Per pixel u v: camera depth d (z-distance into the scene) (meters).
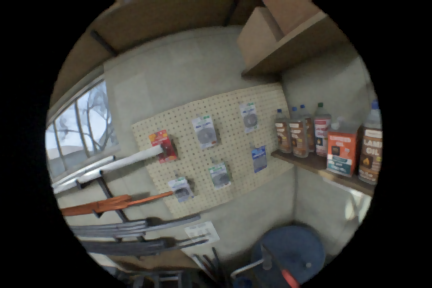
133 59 0.490
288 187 0.818
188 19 0.439
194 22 0.478
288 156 0.575
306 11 0.142
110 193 0.541
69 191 0.455
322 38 0.201
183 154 0.597
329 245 0.424
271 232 0.775
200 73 0.583
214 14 0.442
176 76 0.560
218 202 0.673
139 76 0.516
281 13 0.213
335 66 0.290
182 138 0.586
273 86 0.652
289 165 0.755
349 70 0.234
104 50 0.365
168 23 0.421
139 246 0.512
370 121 0.152
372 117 0.160
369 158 0.157
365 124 0.164
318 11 0.113
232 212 0.734
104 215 0.548
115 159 0.485
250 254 0.884
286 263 0.459
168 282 0.529
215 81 0.604
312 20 0.137
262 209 0.790
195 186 0.631
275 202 0.810
